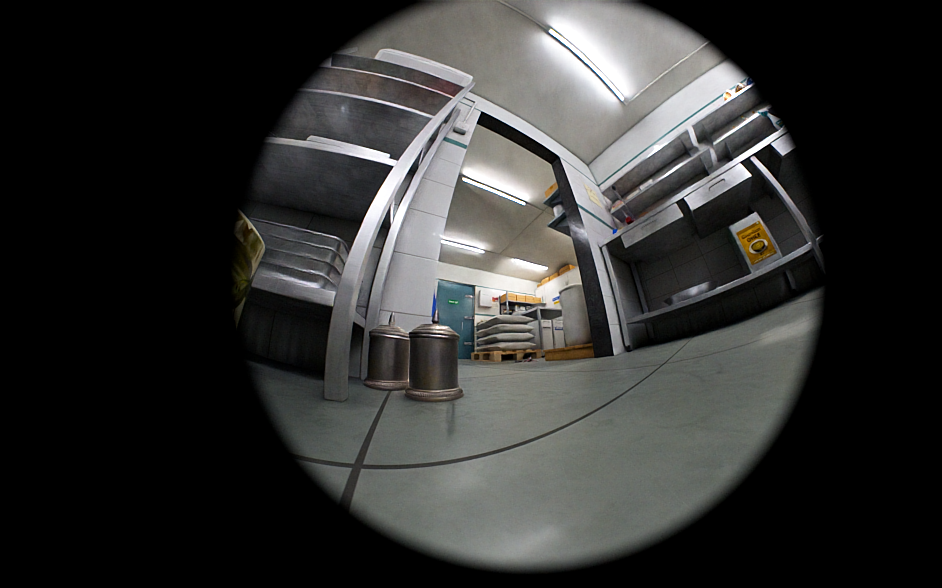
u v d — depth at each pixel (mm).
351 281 205
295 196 258
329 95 216
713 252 1052
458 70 1008
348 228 421
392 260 492
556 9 572
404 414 160
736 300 851
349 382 248
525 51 1010
